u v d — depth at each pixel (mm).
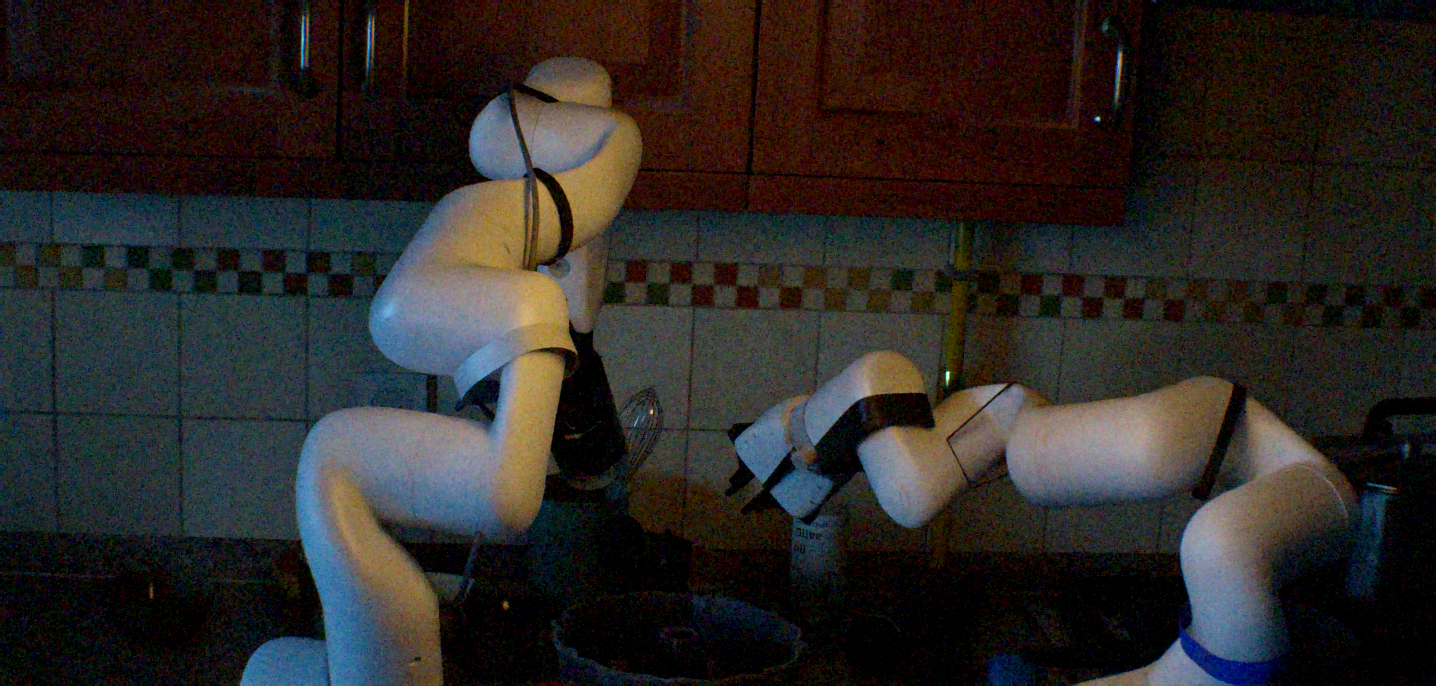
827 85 2113
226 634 2310
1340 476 1583
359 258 2418
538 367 1490
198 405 2437
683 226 2450
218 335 2421
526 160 1638
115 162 2046
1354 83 2498
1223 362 2562
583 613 2208
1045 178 2151
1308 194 2524
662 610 2260
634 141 1717
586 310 1865
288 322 2426
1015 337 2526
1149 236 2514
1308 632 2294
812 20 2088
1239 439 1629
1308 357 2573
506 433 1470
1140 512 2596
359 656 1487
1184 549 1536
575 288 1852
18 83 2022
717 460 2521
